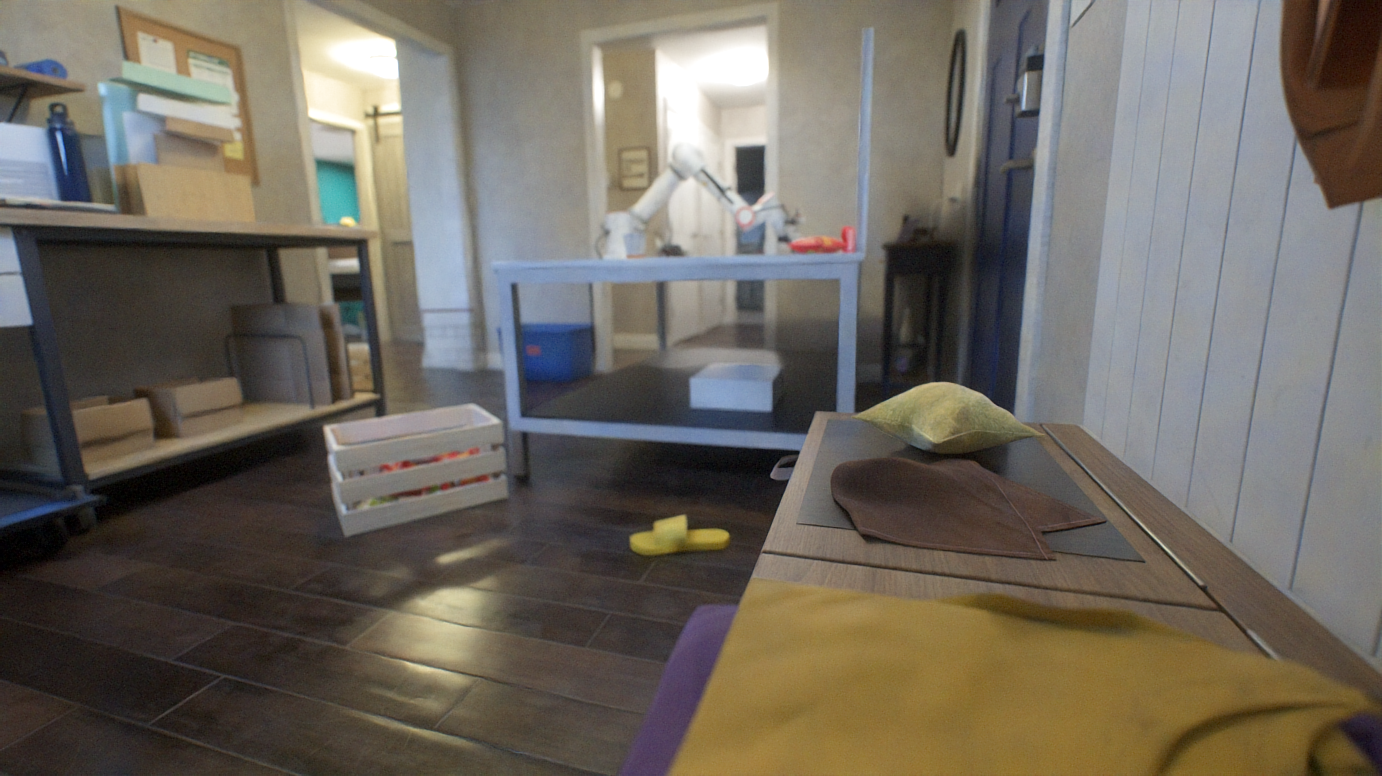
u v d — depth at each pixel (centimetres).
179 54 242.4
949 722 25.5
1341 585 42.1
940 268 257.9
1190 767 23.3
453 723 96.6
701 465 217.6
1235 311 55.6
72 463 167.1
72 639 121.2
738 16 342.7
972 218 214.1
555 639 117.8
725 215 697.1
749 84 582.7
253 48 271.8
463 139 410.9
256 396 261.9
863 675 28.4
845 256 161.5
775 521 62.0
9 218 151.0
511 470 216.5
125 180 205.7
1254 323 52.8
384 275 601.4
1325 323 44.5
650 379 258.4
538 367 380.4
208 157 220.2
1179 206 66.7
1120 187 83.2
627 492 193.2
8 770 89.2
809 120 342.6
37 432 175.7
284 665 111.8
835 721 25.7
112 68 222.4
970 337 213.6
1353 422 41.6
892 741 24.6
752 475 206.2
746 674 28.9
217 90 222.7
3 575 147.8
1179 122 67.5
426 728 95.7
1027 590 48.2
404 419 198.2
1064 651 29.4
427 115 417.5
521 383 201.8
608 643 116.2
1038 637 30.5
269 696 103.7
